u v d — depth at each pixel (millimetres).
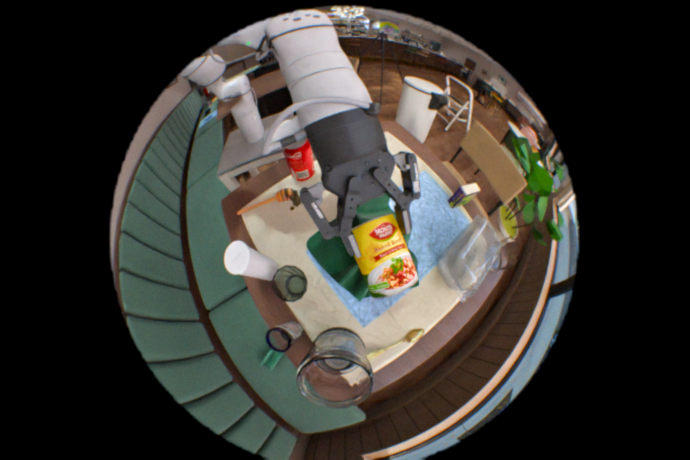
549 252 587
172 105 532
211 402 196
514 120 3041
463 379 566
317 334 330
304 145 331
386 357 311
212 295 613
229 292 627
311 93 108
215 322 574
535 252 874
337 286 357
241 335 567
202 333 479
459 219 403
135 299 147
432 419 374
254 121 478
